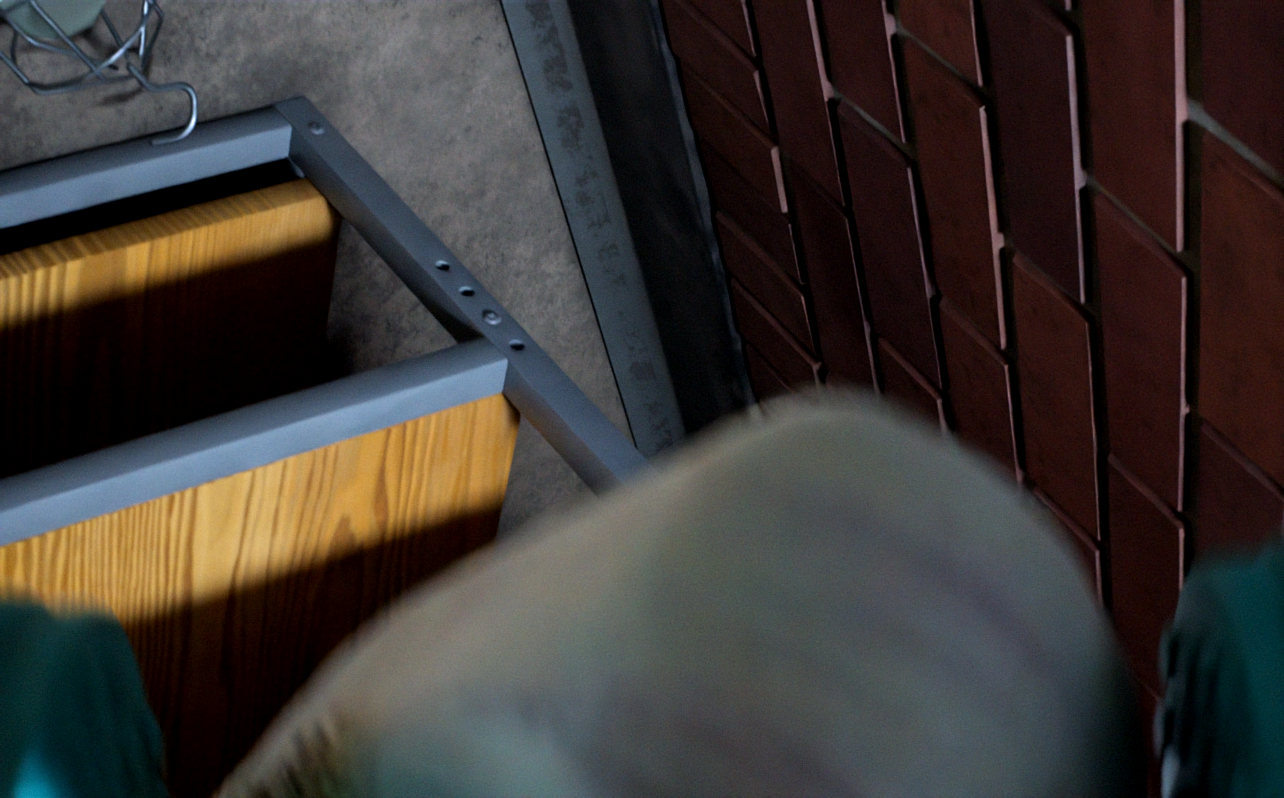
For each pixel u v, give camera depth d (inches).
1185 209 42.25
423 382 52.54
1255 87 37.78
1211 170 40.38
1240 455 45.92
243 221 57.45
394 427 52.86
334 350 65.97
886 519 4.28
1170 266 43.72
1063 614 4.43
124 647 4.71
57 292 55.35
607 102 64.21
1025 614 4.33
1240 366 43.56
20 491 47.90
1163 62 39.62
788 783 3.98
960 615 4.22
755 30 54.25
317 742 4.64
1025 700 4.22
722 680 4.09
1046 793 4.19
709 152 61.20
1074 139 44.00
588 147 66.14
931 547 4.27
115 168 56.27
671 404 75.06
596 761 4.08
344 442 52.21
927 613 4.20
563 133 65.54
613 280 70.49
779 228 60.15
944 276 52.92
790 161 57.07
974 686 4.17
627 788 4.02
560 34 62.73
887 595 4.20
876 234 54.78
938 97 47.82
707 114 59.57
